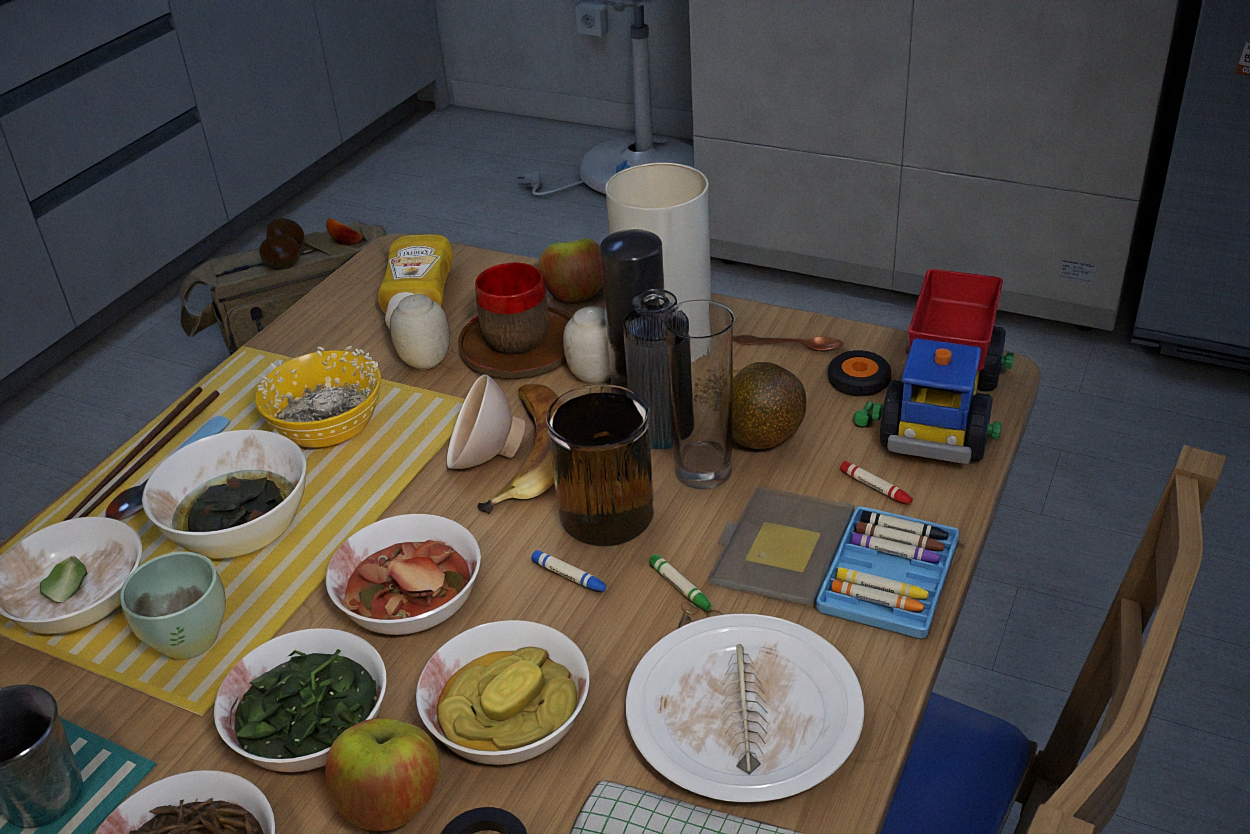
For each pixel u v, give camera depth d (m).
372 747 0.807
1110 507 2.119
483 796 0.849
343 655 0.939
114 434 2.475
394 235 1.514
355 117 3.333
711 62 2.542
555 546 1.048
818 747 0.850
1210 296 2.246
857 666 0.921
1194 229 2.189
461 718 0.880
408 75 3.508
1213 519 2.078
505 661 0.921
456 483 1.123
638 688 0.895
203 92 2.810
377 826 0.807
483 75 3.621
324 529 1.081
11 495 2.337
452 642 0.921
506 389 1.237
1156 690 0.779
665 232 1.155
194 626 0.932
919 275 2.609
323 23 3.130
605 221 3.068
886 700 0.893
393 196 3.255
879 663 0.922
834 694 0.884
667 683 0.906
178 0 2.681
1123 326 2.559
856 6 2.338
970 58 2.297
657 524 1.062
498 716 0.873
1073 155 2.314
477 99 3.671
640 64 3.106
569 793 0.846
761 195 2.670
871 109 2.444
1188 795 1.650
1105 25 2.156
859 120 2.469
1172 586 0.850
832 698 0.882
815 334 1.281
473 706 0.888
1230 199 2.131
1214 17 1.977
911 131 2.433
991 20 2.240
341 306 1.387
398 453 1.161
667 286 1.191
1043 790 1.196
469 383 1.249
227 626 0.992
